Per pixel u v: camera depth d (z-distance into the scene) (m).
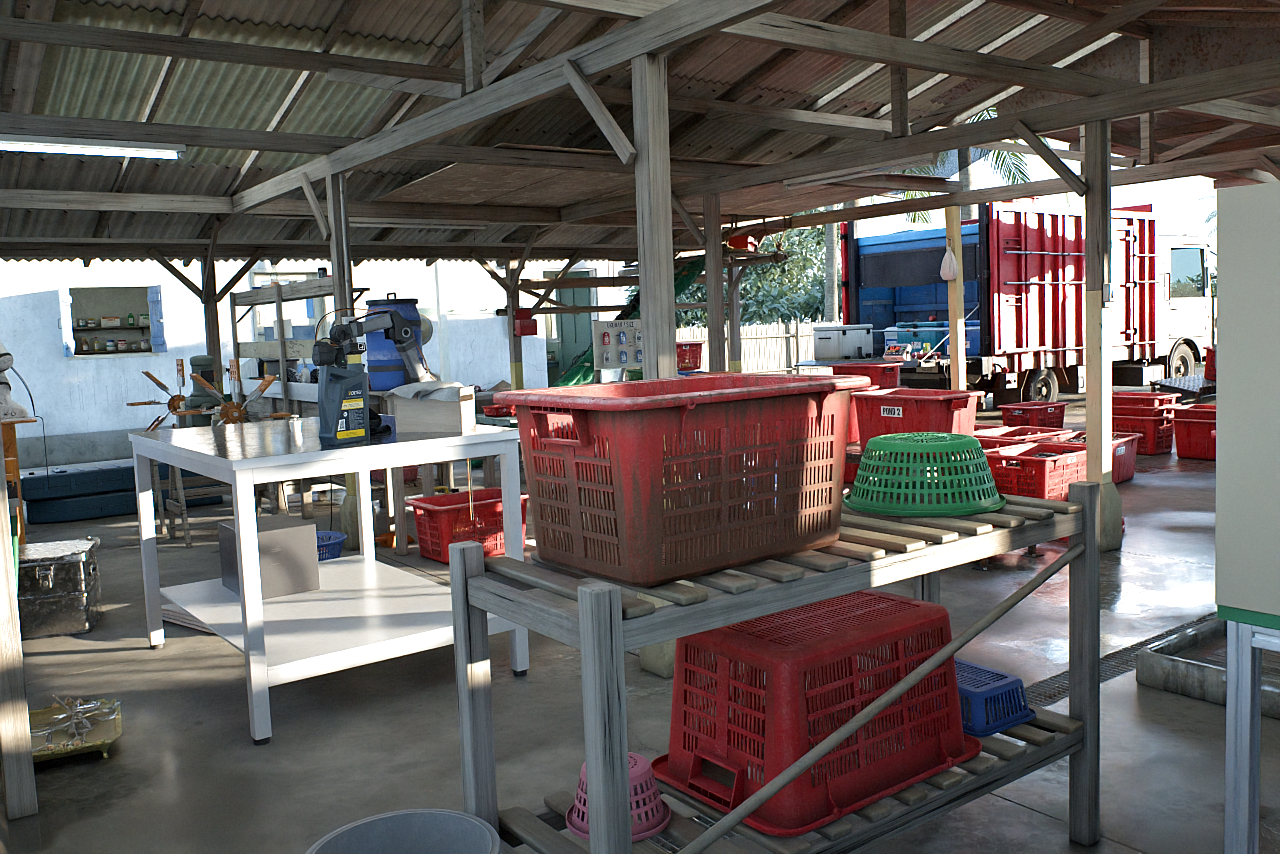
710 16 3.294
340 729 3.342
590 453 1.781
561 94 6.860
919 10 7.043
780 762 1.947
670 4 3.644
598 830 1.631
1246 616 1.489
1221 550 1.504
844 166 6.561
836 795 2.003
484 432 3.685
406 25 6.037
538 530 1.954
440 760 3.070
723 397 1.757
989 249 11.274
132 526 7.220
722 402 1.792
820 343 12.273
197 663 4.083
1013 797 2.688
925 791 2.079
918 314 12.971
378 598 4.032
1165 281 13.668
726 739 2.060
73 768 3.105
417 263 13.431
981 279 11.325
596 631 1.591
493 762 2.008
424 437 3.593
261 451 3.352
